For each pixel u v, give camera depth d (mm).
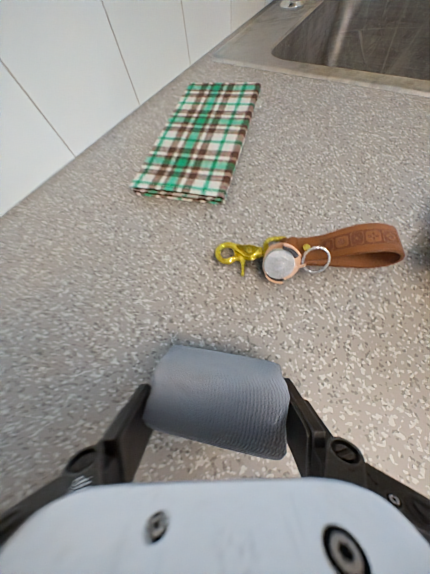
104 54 242
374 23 475
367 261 163
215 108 264
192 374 100
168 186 210
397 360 135
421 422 121
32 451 135
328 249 155
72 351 161
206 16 325
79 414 142
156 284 178
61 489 61
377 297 153
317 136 236
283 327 151
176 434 96
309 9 384
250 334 152
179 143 241
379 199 190
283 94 279
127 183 237
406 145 215
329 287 160
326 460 66
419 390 127
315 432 75
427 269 158
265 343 148
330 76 279
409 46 473
